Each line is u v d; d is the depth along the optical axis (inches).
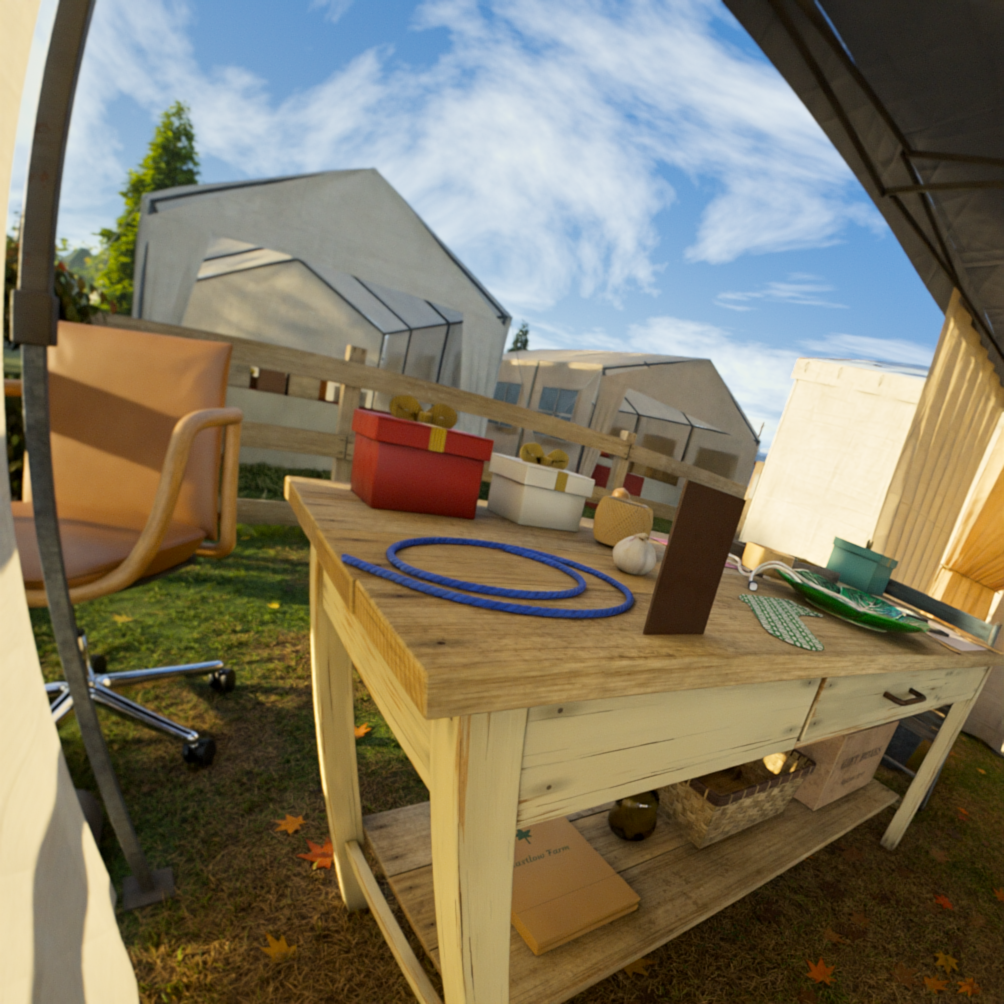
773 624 22.28
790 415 145.48
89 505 26.25
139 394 25.33
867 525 139.61
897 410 127.29
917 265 52.15
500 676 9.89
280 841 32.63
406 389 92.86
